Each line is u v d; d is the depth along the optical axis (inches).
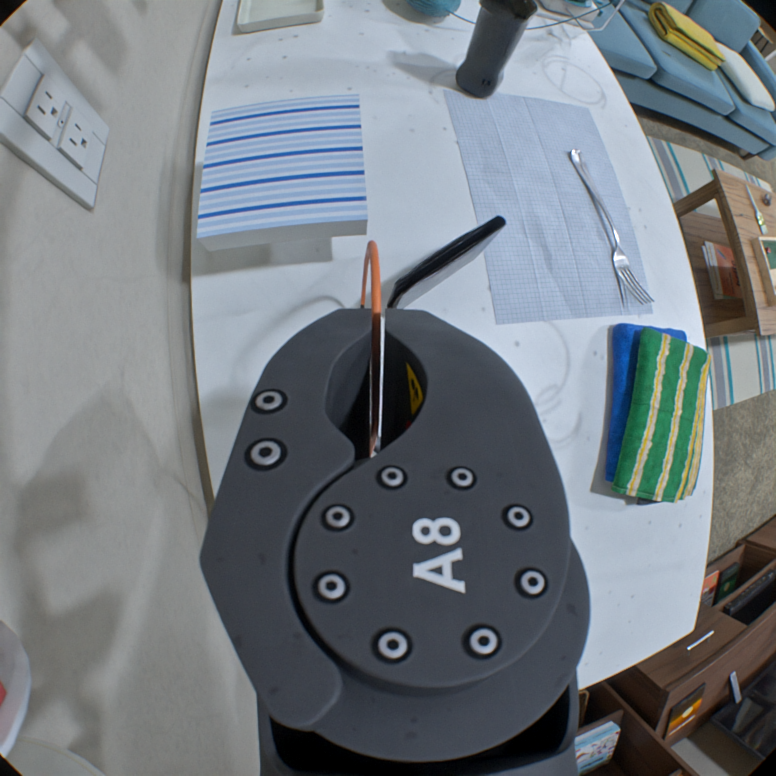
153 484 10.26
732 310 43.75
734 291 43.52
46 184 5.46
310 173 10.70
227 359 13.84
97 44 5.55
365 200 10.82
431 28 14.99
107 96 7.05
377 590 2.05
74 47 4.64
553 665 2.04
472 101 14.93
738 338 49.49
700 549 15.49
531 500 2.55
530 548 2.26
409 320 4.97
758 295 31.12
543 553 2.23
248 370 13.90
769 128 35.34
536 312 14.83
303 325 14.10
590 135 15.45
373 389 6.03
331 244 14.26
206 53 14.85
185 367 14.09
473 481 2.68
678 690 24.38
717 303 43.40
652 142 49.16
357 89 14.53
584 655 14.78
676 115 43.31
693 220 43.52
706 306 43.12
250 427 3.02
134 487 9.13
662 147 49.37
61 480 6.08
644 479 13.45
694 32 26.81
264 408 3.18
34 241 5.41
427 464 2.80
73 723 3.57
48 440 5.87
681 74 32.50
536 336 14.83
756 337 50.12
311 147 10.72
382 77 14.64
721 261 43.41
